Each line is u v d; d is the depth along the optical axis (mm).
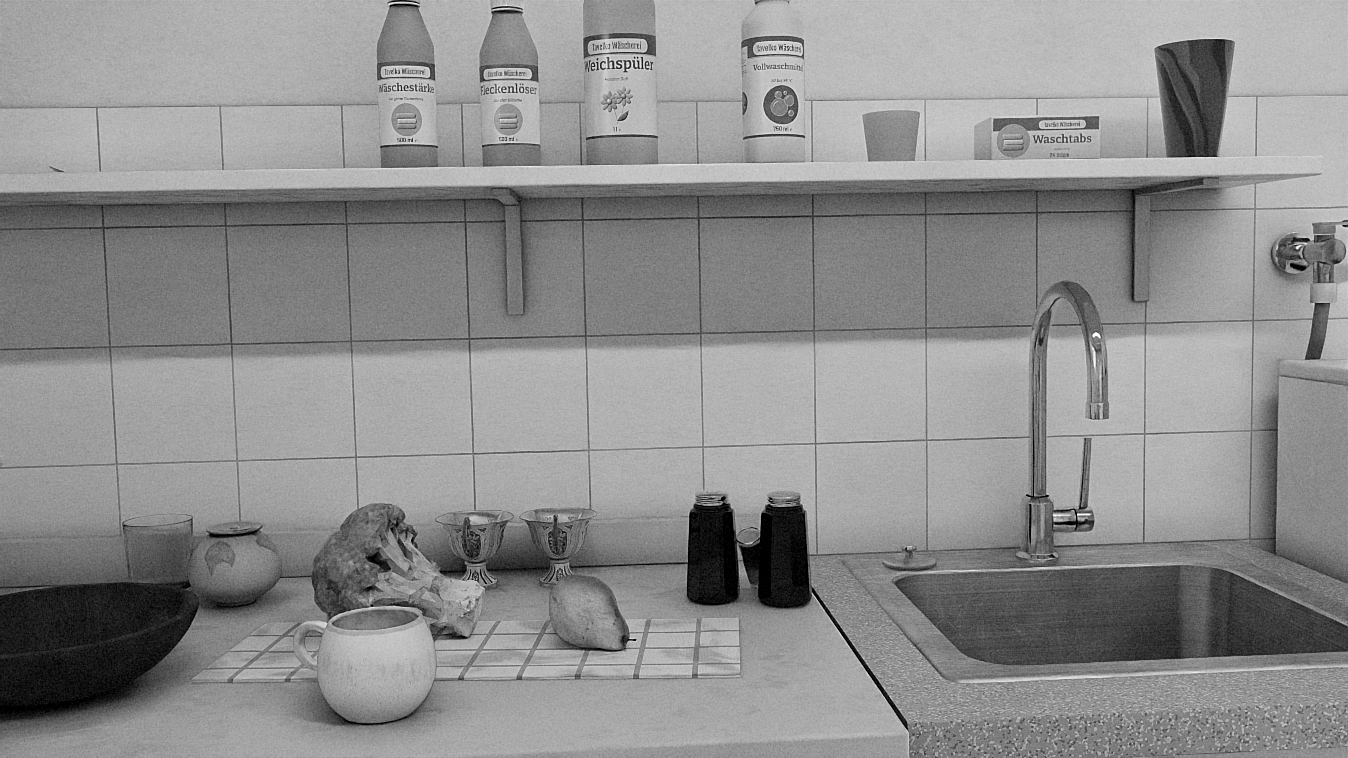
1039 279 1653
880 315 1641
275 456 1596
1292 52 1662
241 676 1181
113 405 1576
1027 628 1554
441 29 1577
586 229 1603
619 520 1616
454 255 1593
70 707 1114
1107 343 1666
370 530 1247
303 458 1599
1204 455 1689
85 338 1567
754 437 1641
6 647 1205
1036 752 1046
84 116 1547
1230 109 1654
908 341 1646
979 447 1664
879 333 1642
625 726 1040
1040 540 1582
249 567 1424
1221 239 1667
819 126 1616
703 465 1638
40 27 1541
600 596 1232
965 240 1641
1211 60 1458
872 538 1663
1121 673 1143
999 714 1051
